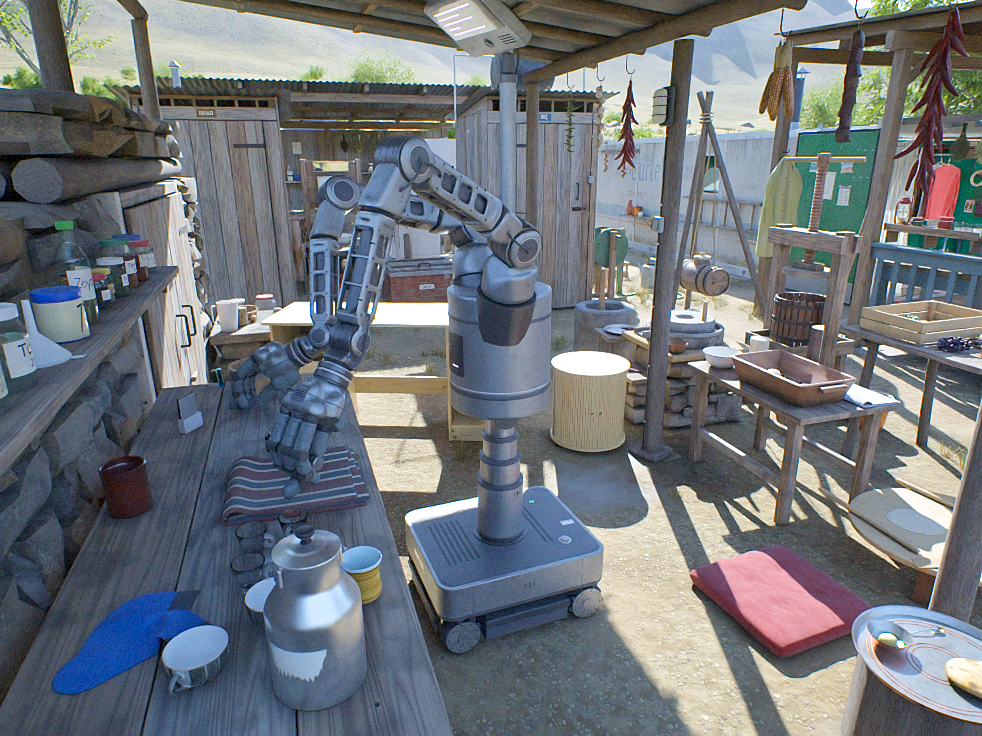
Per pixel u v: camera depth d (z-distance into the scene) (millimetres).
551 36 3679
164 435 1978
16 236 1364
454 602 2115
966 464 1884
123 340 2154
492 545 2335
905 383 4798
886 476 3412
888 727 1671
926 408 3677
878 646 1765
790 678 2098
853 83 2188
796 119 8117
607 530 2934
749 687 2063
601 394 3558
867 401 2842
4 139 1760
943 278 4933
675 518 3028
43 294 1229
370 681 1042
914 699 1592
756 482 3357
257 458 1766
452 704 2006
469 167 7001
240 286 6042
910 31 4905
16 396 985
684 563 2693
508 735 1897
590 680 2094
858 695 1783
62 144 1839
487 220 1718
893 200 7092
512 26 1745
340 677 987
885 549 2425
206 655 1083
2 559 1227
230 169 5723
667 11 3374
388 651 1105
